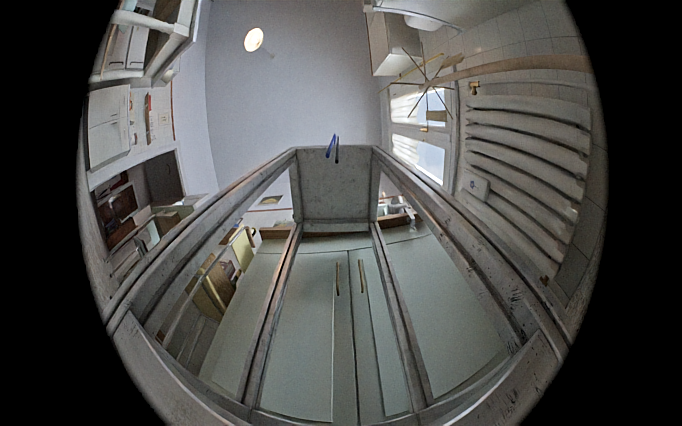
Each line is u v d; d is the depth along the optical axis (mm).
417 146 1436
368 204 697
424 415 81
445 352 236
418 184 238
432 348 263
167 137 1496
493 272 77
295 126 2801
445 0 355
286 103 2678
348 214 707
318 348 324
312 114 2755
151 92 941
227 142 2806
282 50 2392
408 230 762
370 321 393
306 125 2804
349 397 200
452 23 498
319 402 187
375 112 2770
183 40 407
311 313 429
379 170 617
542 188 197
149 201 2818
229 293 598
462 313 312
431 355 246
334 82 2611
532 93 232
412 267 546
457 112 789
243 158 2918
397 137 2011
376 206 658
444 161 1041
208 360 196
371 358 289
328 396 202
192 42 448
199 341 429
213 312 479
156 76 432
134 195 1969
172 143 1627
